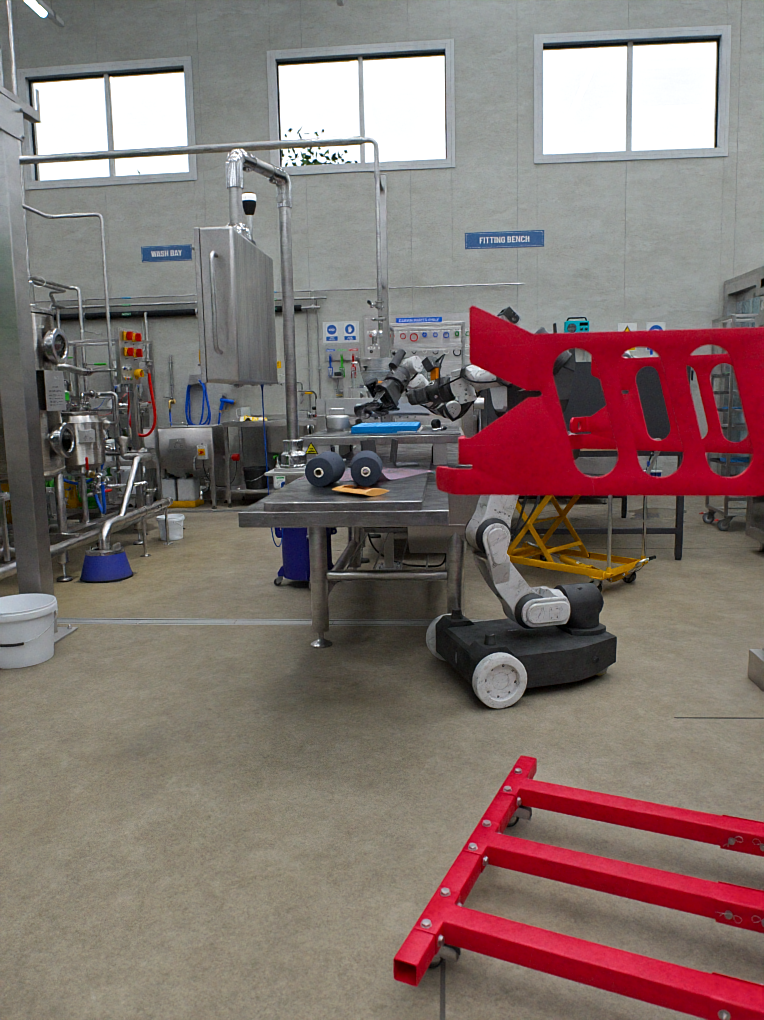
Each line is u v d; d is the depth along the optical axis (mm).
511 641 2984
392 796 2171
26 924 1655
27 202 8439
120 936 1615
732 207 7831
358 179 8107
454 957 1467
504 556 2885
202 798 2181
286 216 3008
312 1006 1418
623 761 2342
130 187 8320
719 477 1050
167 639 3648
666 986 1280
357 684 3028
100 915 1683
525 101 7850
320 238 8231
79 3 8076
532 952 1380
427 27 7823
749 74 7629
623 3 7631
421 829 2001
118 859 1893
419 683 3023
